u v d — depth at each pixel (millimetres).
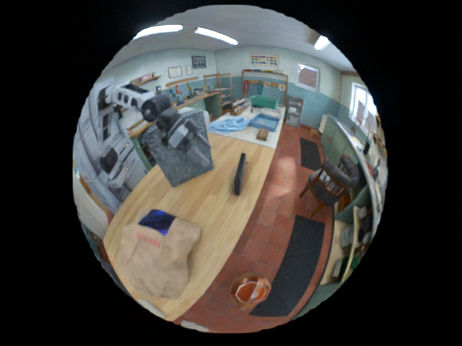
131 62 572
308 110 2377
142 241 163
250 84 2796
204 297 533
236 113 1189
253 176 550
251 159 637
